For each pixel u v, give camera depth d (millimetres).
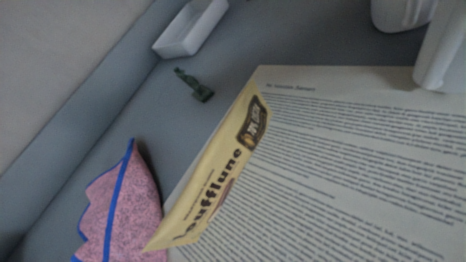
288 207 151
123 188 205
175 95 323
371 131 149
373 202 127
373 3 183
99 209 233
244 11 356
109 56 361
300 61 224
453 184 114
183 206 130
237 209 170
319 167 154
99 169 322
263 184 170
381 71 170
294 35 253
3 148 299
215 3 366
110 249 178
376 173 134
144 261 169
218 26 377
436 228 108
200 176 136
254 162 185
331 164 151
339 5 240
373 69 174
